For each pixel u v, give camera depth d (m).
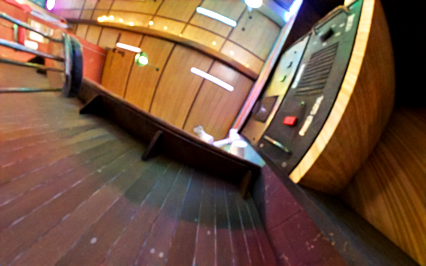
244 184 0.612
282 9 1.032
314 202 0.063
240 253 0.211
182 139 0.578
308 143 0.106
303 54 0.165
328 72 0.089
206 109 2.179
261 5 1.086
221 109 2.182
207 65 1.837
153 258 0.120
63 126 0.197
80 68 0.150
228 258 0.187
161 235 0.190
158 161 0.511
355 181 0.126
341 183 0.131
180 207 0.327
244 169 0.666
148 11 1.194
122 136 0.482
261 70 1.793
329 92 0.087
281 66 0.265
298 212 0.268
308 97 0.129
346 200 0.128
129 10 1.082
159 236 0.184
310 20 0.200
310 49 0.135
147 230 0.181
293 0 1.001
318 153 0.086
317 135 0.096
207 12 1.283
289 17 1.067
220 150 0.625
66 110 0.256
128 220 0.173
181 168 0.573
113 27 1.149
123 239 0.121
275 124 0.207
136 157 0.429
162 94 2.029
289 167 0.123
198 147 0.597
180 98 2.080
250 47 1.668
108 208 0.161
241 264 0.171
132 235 0.144
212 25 1.479
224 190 0.564
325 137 0.083
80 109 0.328
